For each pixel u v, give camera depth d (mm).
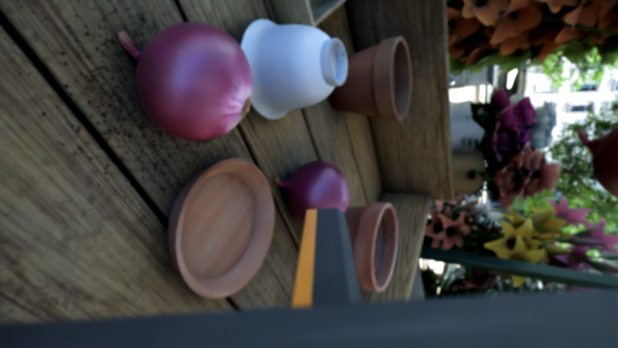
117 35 202
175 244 223
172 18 235
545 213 827
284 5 330
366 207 393
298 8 326
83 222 190
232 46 194
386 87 392
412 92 536
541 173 641
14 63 160
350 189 547
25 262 167
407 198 675
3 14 157
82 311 192
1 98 156
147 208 225
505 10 476
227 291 269
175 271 248
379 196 692
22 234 166
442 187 639
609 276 628
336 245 69
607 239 816
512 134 657
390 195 696
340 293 51
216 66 182
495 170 695
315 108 427
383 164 664
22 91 163
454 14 501
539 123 697
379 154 651
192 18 250
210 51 181
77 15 181
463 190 711
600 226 778
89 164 192
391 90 391
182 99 179
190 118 186
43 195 173
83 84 187
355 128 554
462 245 976
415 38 479
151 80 178
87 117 191
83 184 189
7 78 158
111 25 199
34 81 167
